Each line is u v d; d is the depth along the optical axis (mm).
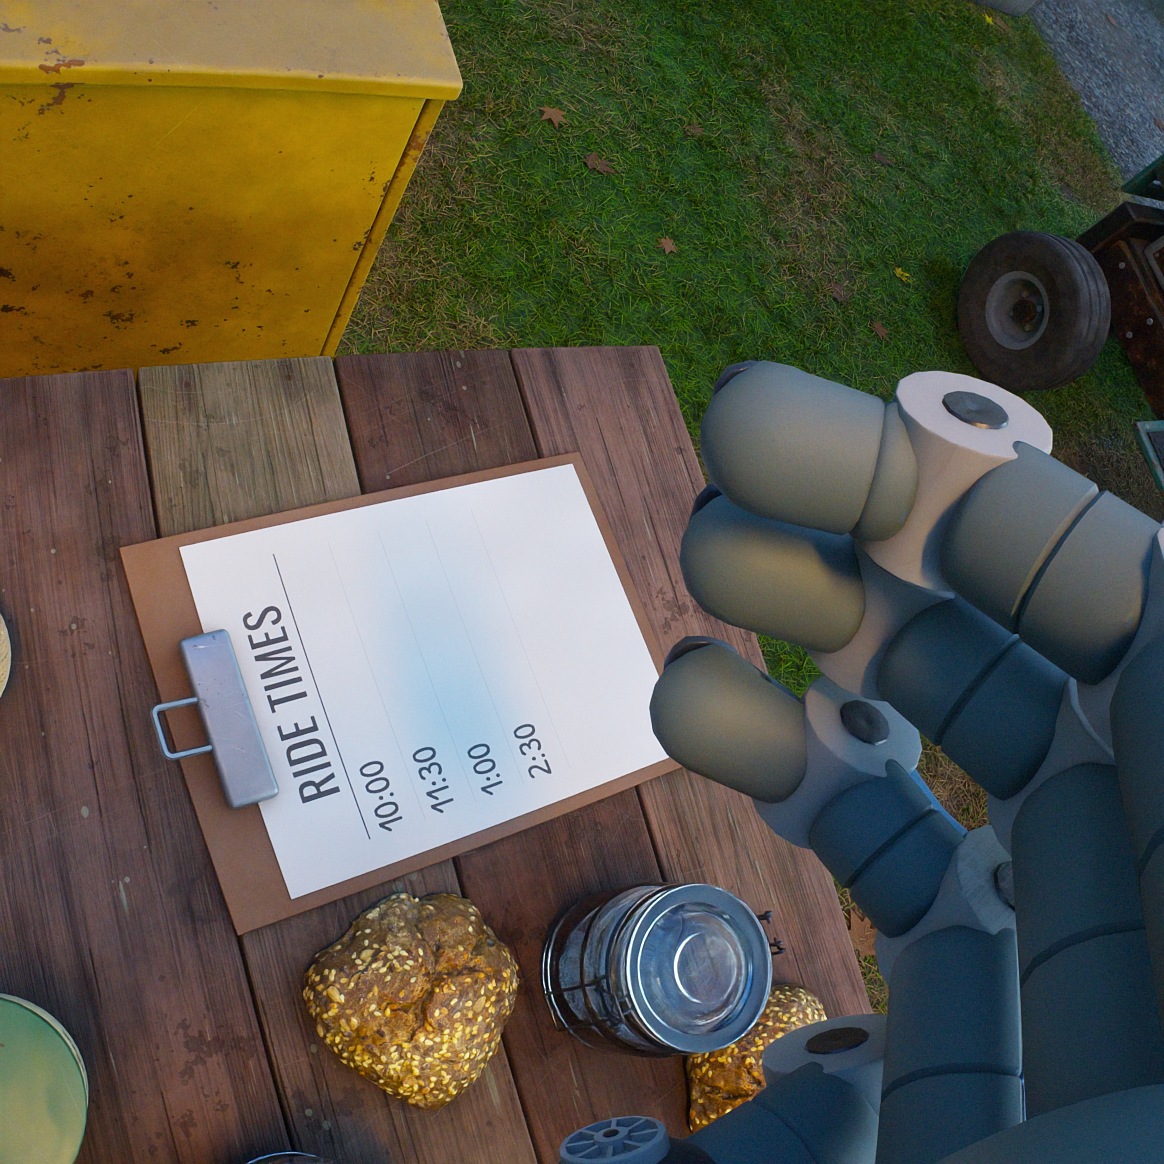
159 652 550
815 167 2422
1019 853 140
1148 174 2116
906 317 2355
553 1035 570
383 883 562
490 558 660
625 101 2202
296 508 620
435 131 1924
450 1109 530
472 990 521
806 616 167
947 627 157
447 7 2085
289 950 527
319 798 559
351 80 663
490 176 1944
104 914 493
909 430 137
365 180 787
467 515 664
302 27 657
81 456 572
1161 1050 101
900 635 162
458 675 622
